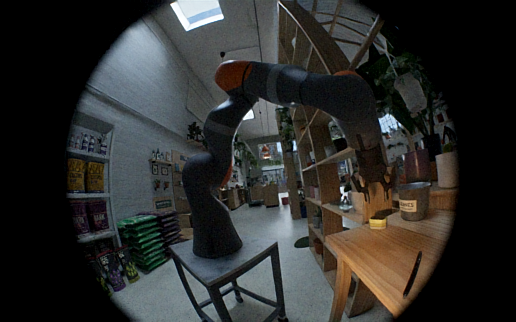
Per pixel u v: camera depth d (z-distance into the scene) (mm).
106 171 1125
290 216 3505
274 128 10862
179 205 2882
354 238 309
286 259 1423
